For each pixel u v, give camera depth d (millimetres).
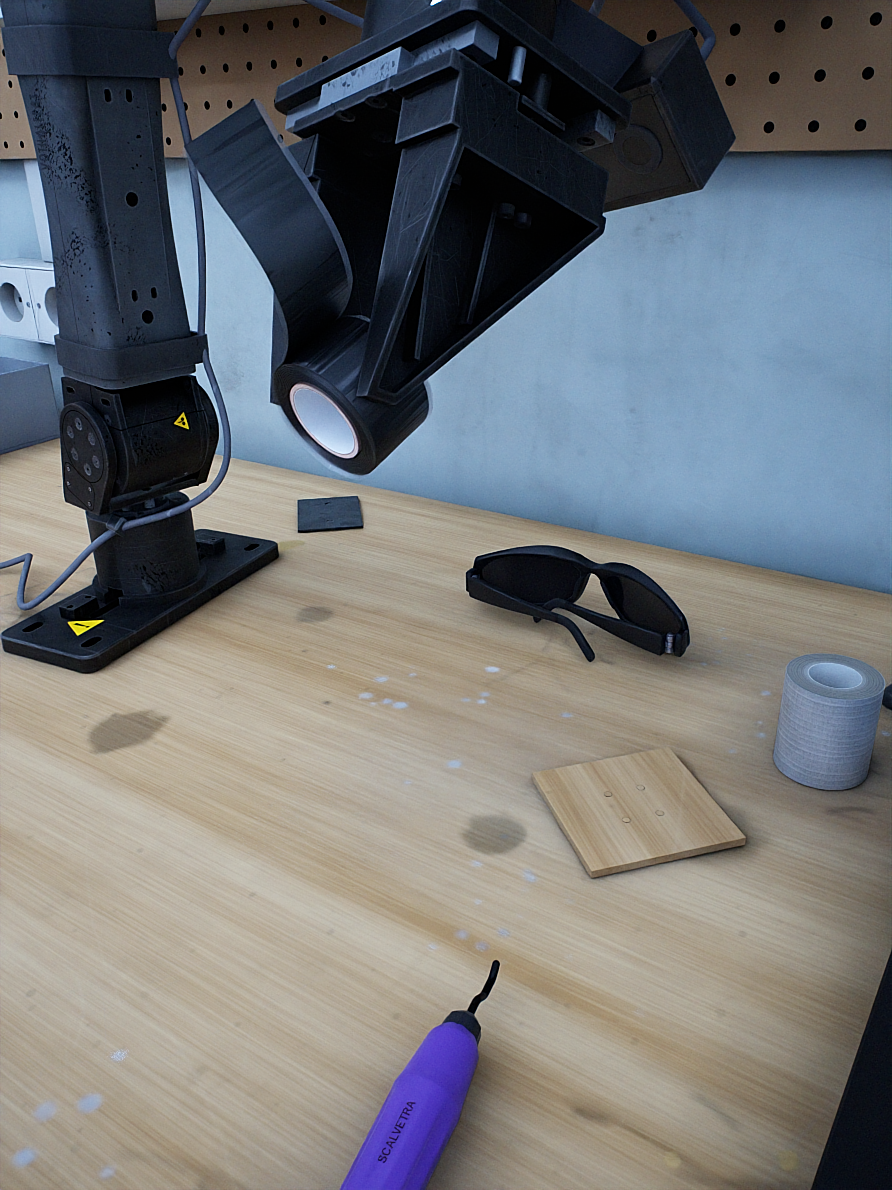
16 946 369
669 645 532
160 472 573
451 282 300
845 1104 269
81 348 531
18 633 581
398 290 277
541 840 418
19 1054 326
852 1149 257
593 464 737
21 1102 309
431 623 604
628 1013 335
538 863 405
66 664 560
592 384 713
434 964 357
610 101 299
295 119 331
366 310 335
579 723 499
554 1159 288
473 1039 308
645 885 391
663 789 440
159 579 609
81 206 496
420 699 524
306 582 664
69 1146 295
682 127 352
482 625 600
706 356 658
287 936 371
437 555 701
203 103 788
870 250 580
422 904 385
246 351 894
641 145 361
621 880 394
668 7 571
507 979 350
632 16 584
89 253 505
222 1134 298
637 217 649
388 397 285
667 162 363
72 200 494
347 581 664
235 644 585
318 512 779
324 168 318
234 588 658
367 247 332
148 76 490
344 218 325
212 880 400
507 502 795
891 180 560
